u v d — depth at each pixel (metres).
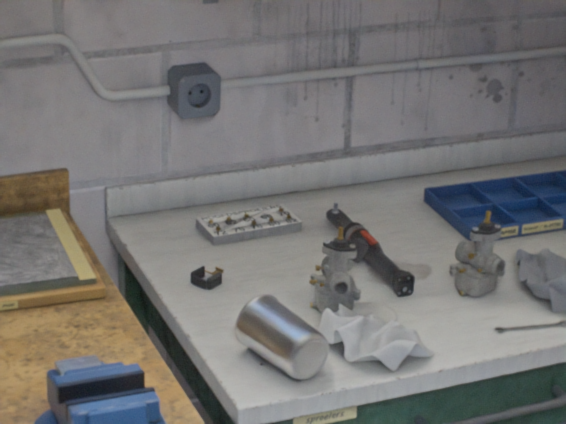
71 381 1.541
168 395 1.738
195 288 2.039
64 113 2.159
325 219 2.269
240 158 2.311
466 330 1.956
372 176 2.407
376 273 2.104
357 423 1.871
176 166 2.271
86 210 2.239
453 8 2.359
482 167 2.491
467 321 1.980
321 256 2.149
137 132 2.221
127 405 1.504
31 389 1.734
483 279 2.031
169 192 2.266
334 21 2.280
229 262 2.118
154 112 2.219
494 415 1.912
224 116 2.270
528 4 2.415
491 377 1.901
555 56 2.481
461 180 2.435
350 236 2.151
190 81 2.164
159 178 2.274
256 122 2.297
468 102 2.446
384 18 2.315
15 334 1.856
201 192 2.289
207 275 2.077
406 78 2.377
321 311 1.983
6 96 2.111
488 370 1.892
